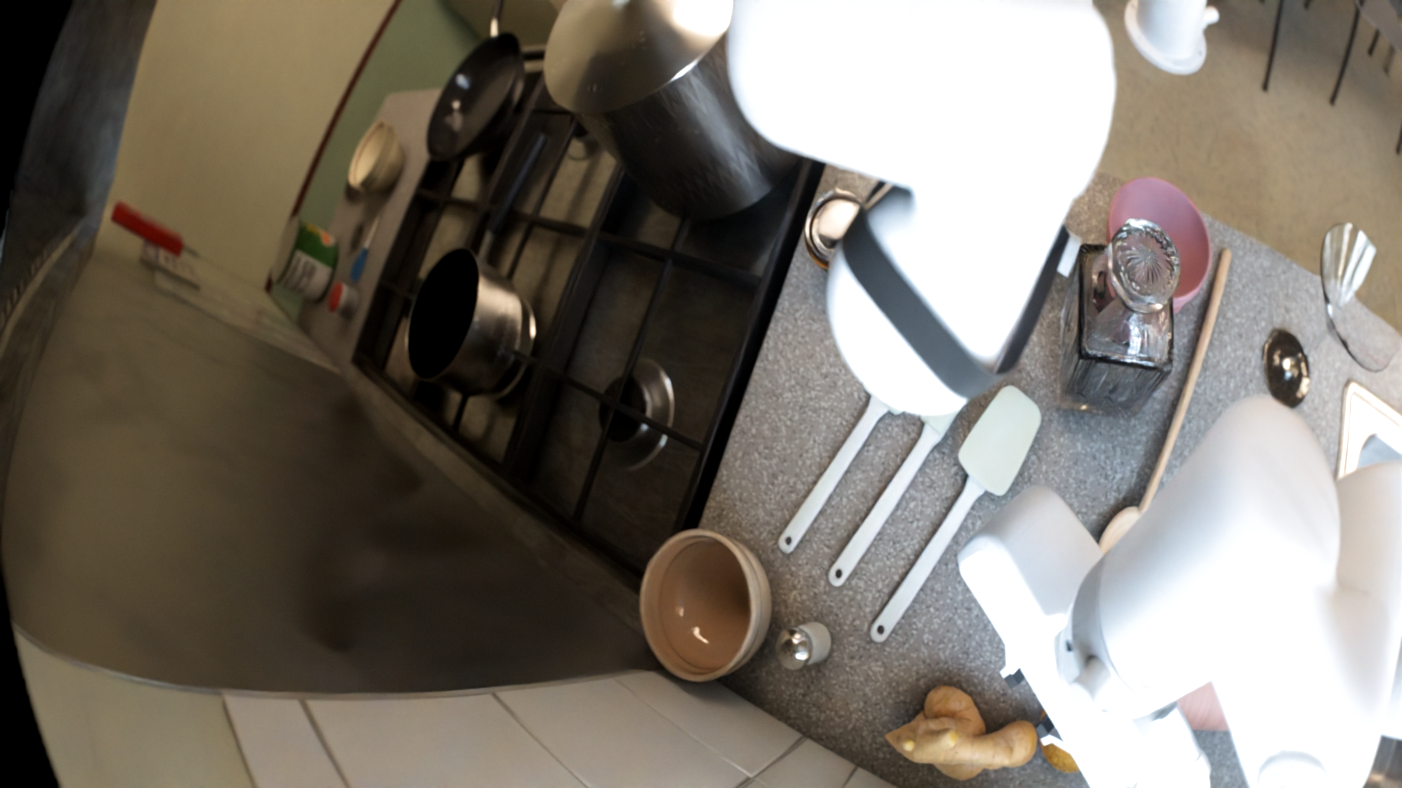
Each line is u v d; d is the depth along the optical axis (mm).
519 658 440
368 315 1065
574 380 769
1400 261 822
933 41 145
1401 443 308
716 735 475
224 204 1281
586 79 556
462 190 1066
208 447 380
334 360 1115
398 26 1652
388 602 390
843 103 171
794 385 652
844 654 566
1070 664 254
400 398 1007
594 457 729
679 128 575
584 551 732
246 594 263
